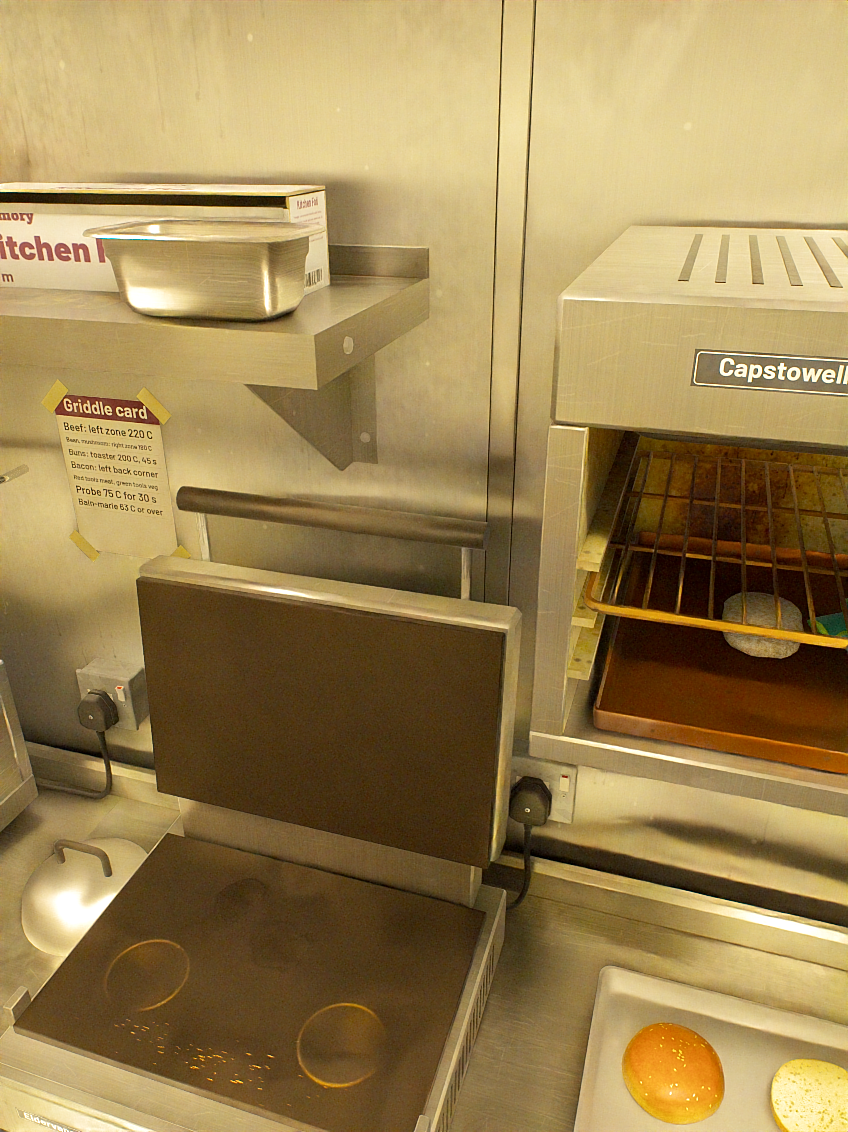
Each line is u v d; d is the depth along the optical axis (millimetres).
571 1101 904
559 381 494
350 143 840
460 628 854
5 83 922
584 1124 871
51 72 901
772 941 1056
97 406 1064
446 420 933
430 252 862
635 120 758
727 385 466
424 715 896
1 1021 990
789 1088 892
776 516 825
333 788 966
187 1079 806
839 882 1033
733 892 1087
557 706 590
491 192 820
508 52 763
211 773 1015
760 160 743
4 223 806
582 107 767
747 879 1072
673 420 484
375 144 834
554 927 1100
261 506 918
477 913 972
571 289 476
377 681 900
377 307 748
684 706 629
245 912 976
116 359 697
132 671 1224
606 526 588
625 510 713
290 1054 827
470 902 985
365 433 964
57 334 704
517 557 978
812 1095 885
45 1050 845
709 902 1070
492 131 797
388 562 1034
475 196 826
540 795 1033
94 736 1334
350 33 798
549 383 882
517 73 768
